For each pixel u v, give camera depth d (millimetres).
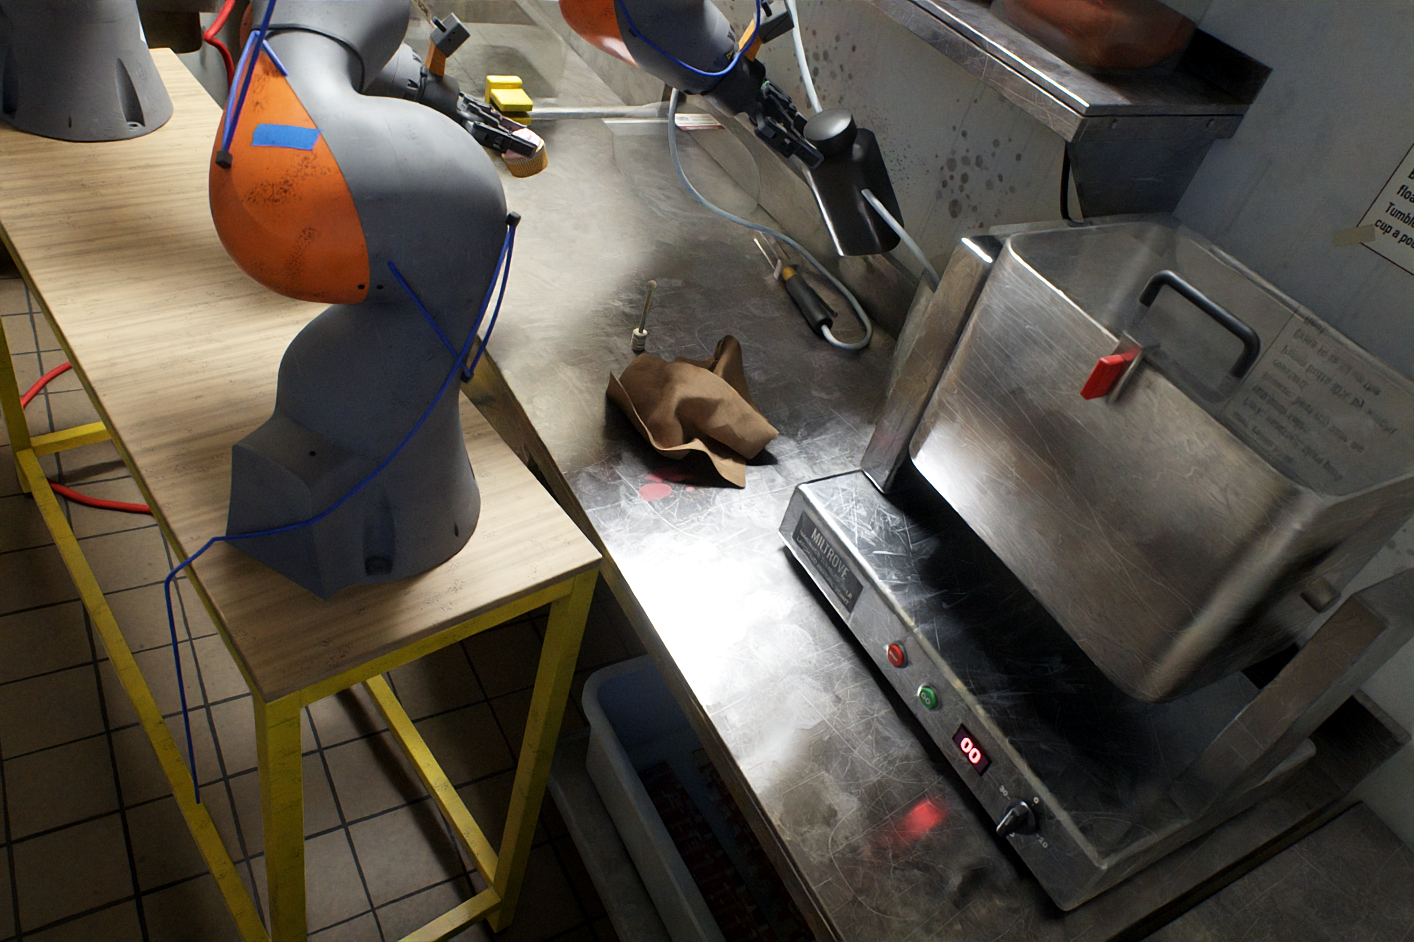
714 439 1359
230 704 1917
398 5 929
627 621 2280
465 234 880
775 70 1832
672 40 1194
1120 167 1128
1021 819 944
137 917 1617
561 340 1449
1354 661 800
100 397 1157
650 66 1227
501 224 918
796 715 1063
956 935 925
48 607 1979
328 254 827
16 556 2045
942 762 1062
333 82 846
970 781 1016
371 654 998
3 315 2538
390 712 1828
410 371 955
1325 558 828
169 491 1081
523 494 1197
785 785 999
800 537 1189
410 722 1822
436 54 1336
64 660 1906
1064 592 933
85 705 1852
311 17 859
